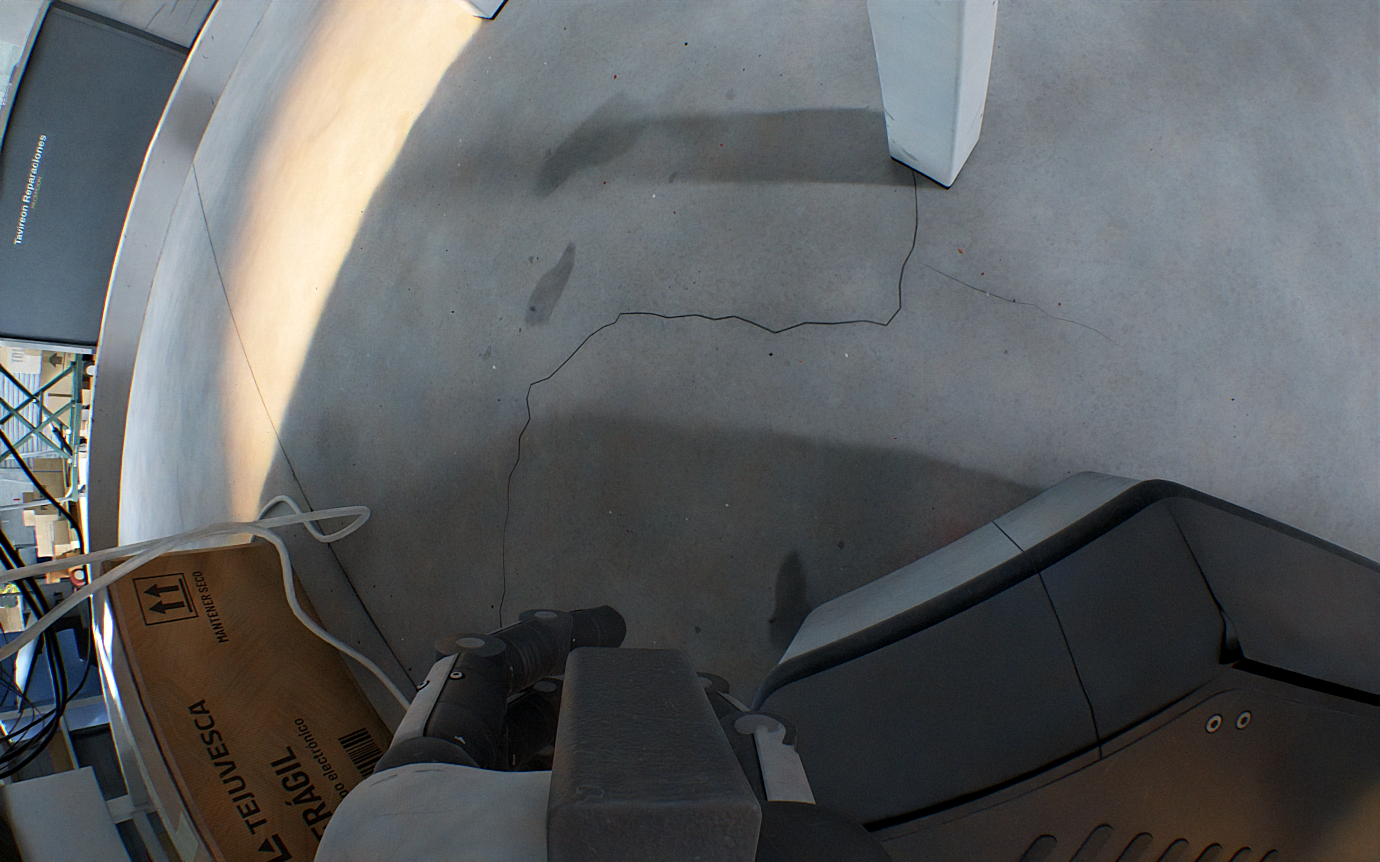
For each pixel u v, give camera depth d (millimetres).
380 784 54
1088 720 134
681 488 480
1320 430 221
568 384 536
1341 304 204
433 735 74
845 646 244
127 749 756
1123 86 301
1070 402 339
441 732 74
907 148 362
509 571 564
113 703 685
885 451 404
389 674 666
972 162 372
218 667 548
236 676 560
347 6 868
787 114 443
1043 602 184
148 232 447
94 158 1367
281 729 549
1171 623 134
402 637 650
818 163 431
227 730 487
